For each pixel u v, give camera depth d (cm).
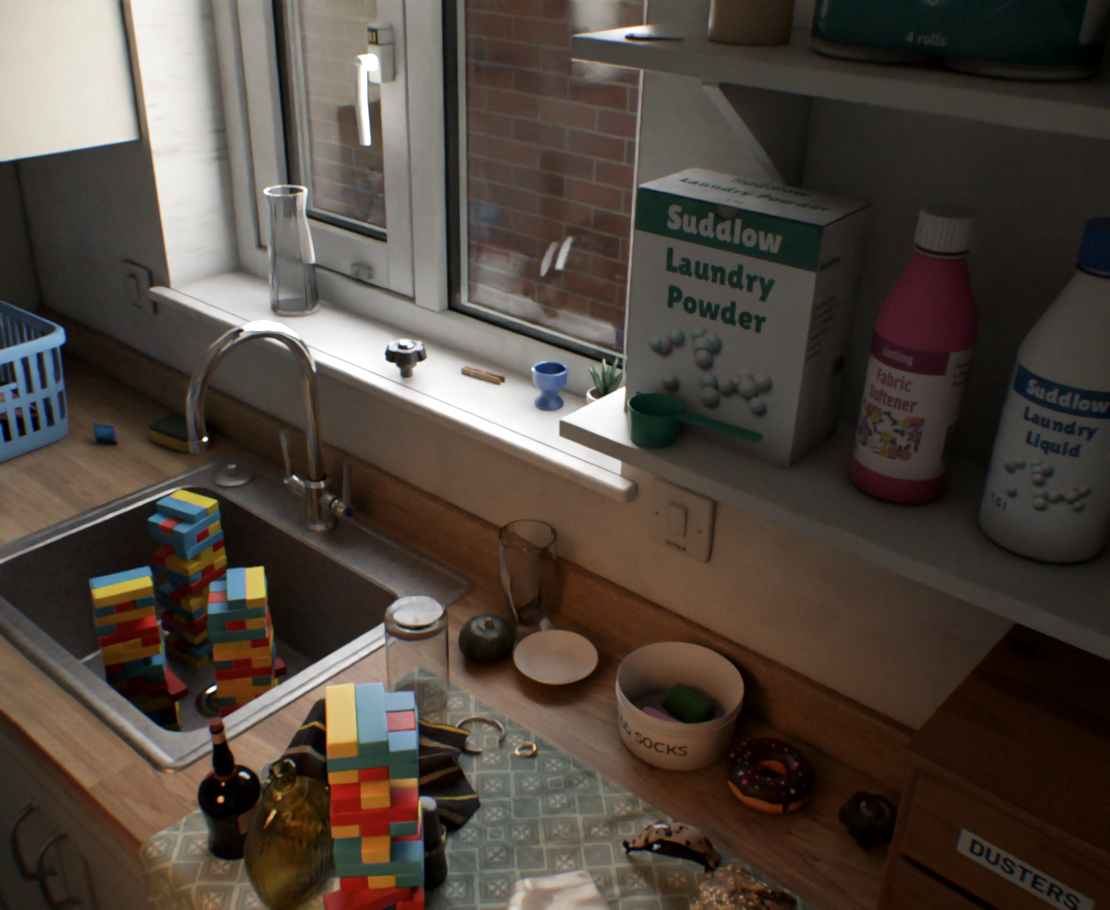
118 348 212.1
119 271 205.6
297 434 181.5
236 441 194.7
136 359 208.8
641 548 140.7
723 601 134.6
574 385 158.9
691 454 105.9
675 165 117.7
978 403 104.6
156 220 190.8
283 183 191.1
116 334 215.0
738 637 135.0
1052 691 93.0
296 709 134.1
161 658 153.9
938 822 87.0
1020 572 89.1
